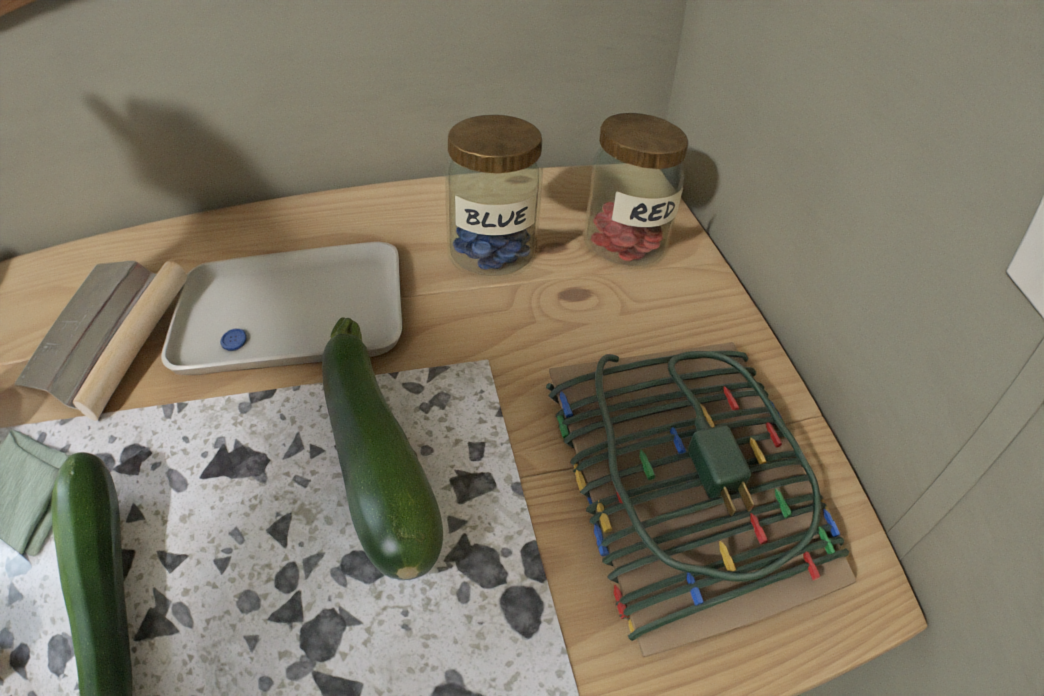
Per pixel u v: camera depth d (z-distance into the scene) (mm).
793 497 370
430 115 606
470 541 376
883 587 355
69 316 469
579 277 548
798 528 365
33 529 335
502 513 390
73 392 422
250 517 375
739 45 491
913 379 360
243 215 598
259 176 605
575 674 323
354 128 596
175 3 442
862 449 422
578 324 508
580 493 404
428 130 619
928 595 346
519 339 494
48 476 361
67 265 543
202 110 532
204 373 450
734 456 357
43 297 509
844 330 431
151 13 440
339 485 397
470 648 330
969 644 299
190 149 558
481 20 541
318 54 527
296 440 418
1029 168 234
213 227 584
